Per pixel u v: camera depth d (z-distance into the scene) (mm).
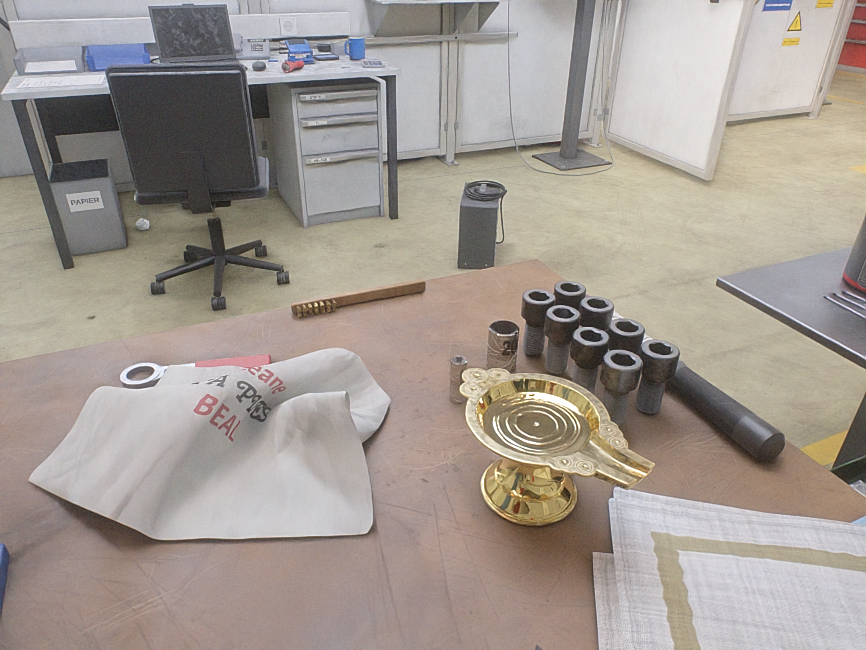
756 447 475
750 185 3866
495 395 447
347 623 365
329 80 3035
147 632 359
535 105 4267
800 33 4933
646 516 433
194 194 2228
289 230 3172
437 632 361
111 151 3346
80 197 2782
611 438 401
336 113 2994
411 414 528
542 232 3191
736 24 3380
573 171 4061
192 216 3316
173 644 353
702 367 2183
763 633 354
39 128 3161
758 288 623
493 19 3866
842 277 646
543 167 4126
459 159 4256
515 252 2980
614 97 4394
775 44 4884
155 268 2786
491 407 440
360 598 379
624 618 362
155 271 2761
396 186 3233
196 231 3146
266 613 370
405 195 3634
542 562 403
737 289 623
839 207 3556
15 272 2736
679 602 370
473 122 4137
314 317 662
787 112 5261
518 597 381
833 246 3087
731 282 633
